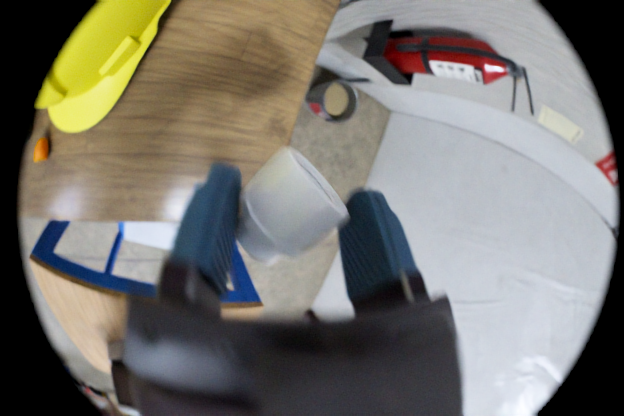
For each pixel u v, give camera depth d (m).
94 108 0.069
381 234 0.069
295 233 0.077
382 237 0.068
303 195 0.070
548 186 0.545
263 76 0.186
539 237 0.604
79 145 0.074
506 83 0.293
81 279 0.099
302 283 2.123
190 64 0.130
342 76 1.137
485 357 0.724
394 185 1.634
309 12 0.159
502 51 0.186
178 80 0.132
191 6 0.083
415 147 1.449
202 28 0.111
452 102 0.779
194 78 0.142
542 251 0.568
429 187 1.361
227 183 0.060
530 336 0.451
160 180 0.172
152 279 1.003
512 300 0.705
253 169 0.242
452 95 0.640
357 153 1.622
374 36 0.391
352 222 0.092
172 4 0.066
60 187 0.061
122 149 0.124
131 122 0.119
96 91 0.059
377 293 0.068
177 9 0.075
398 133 1.577
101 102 0.073
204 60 0.137
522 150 0.665
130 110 0.111
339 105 1.079
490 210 0.950
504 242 0.845
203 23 0.108
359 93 1.315
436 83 0.618
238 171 0.072
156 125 0.141
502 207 0.872
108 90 0.072
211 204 0.052
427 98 0.920
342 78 1.170
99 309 0.118
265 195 0.073
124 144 0.123
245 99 0.190
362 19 0.383
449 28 0.248
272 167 0.080
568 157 0.255
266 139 0.232
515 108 0.367
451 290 1.146
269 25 0.149
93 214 0.116
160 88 0.124
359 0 0.291
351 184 1.771
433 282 1.284
